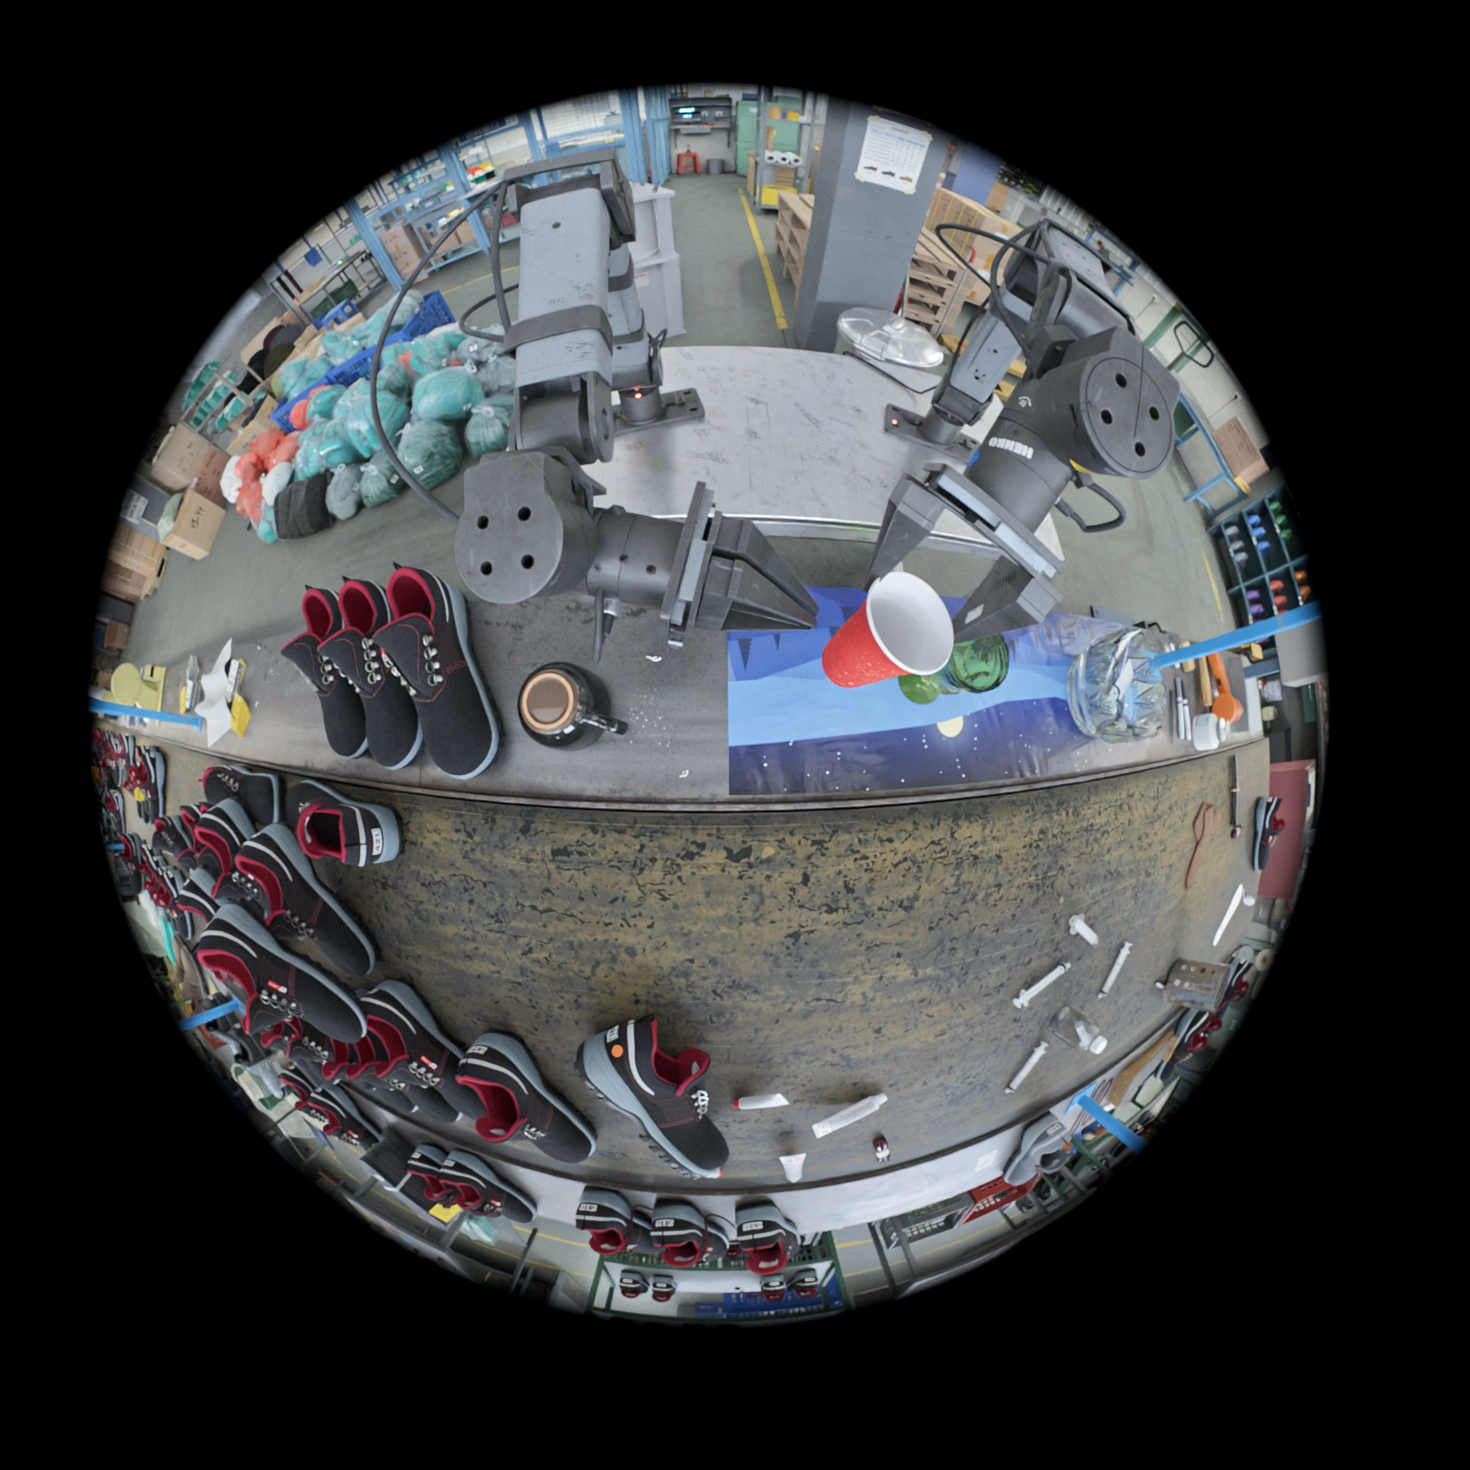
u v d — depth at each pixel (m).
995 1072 0.408
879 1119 0.408
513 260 1.849
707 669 0.516
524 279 0.150
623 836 0.489
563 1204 0.367
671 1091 0.362
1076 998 0.420
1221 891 0.408
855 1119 0.383
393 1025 0.358
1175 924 0.417
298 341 1.504
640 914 0.475
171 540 1.067
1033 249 0.108
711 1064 0.439
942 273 1.151
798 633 0.519
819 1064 0.434
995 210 1.546
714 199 2.026
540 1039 0.445
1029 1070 0.385
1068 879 0.459
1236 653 0.525
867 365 0.553
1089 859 0.461
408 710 0.464
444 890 0.479
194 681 0.520
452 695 0.444
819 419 0.530
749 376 0.546
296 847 0.402
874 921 0.466
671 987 0.459
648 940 0.470
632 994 0.458
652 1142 0.326
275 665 0.538
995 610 0.219
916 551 1.331
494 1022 0.448
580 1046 0.397
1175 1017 0.349
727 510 0.506
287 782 0.503
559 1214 0.358
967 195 0.850
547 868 0.484
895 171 0.373
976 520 0.183
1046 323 0.101
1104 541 1.348
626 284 0.247
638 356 0.370
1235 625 1.279
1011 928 0.454
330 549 1.414
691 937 0.469
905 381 0.548
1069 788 0.481
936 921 0.463
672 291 1.254
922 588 0.276
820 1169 0.390
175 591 1.547
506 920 0.474
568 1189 0.380
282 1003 0.216
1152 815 0.463
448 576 1.354
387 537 1.399
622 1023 0.451
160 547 1.538
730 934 0.469
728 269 1.662
